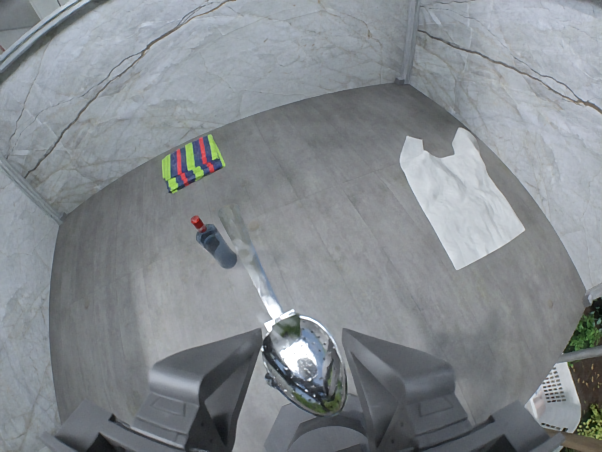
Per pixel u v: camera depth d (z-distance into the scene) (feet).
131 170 2.222
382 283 1.398
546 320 1.044
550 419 1.688
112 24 0.916
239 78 2.006
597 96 0.508
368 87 2.615
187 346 1.282
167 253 1.629
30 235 1.388
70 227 1.930
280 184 1.855
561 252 1.277
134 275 1.555
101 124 1.609
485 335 1.129
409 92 2.545
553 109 0.963
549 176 1.307
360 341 0.338
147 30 1.161
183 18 1.239
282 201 1.769
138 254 1.648
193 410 0.175
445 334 1.187
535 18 0.613
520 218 1.512
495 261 1.365
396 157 1.922
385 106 2.357
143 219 1.825
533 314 1.103
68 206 1.994
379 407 0.269
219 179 1.952
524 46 0.883
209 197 1.860
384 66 2.434
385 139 2.052
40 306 1.290
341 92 2.559
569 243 1.224
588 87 0.544
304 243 1.580
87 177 1.926
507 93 1.383
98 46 0.995
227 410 0.266
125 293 1.482
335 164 1.919
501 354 1.035
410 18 1.814
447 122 2.192
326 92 2.538
